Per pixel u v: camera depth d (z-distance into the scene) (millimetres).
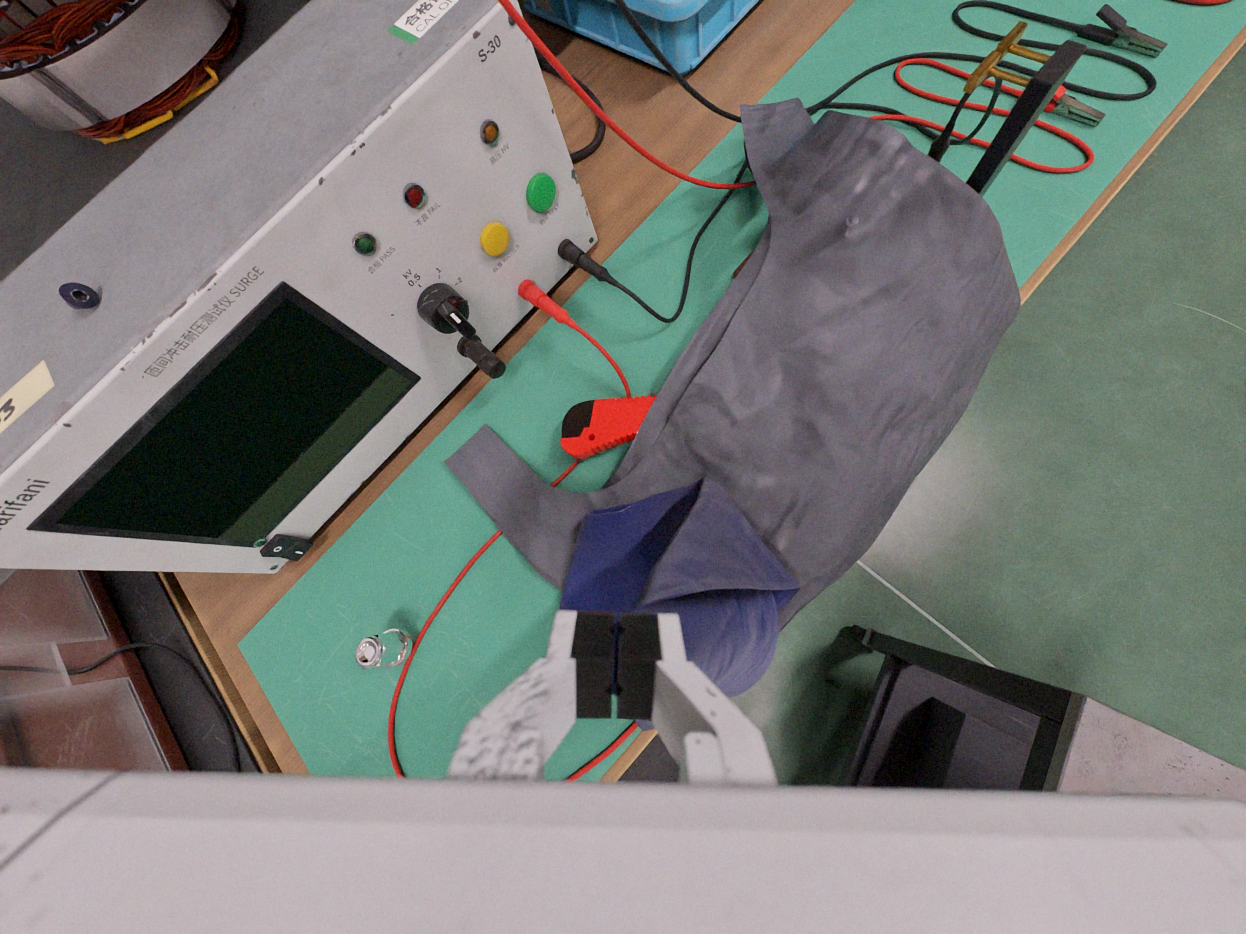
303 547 315
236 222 193
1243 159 1042
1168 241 1024
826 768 878
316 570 330
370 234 221
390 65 203
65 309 200
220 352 206
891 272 235
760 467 275
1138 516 891
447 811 56
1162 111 300
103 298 197
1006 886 50
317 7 229
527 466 311
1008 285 257
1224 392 921
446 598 302
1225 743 777
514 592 296
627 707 97
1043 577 894
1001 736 588
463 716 281
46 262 213
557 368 337
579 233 328
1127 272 1023
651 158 263
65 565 217
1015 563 910
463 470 321
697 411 270
